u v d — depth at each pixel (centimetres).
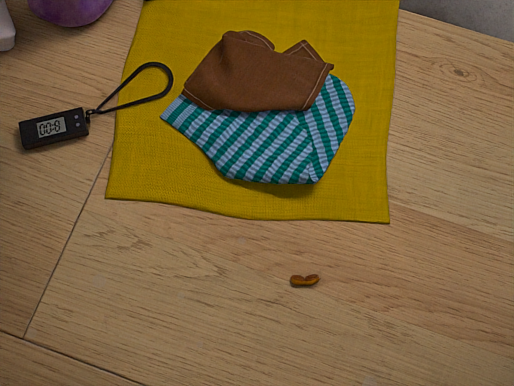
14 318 71.1
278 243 73.4
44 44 81.2
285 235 73.6
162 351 70.0
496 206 74.4
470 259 72.6
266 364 69.5
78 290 72.0
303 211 74.3
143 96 78.8
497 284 71.8
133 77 79.3
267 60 79.3
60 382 69.1
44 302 71.6
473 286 71.7
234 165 74.8
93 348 70.1
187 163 76.2
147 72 79.7
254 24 81.7
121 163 76.2
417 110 78.1
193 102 77.7
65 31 81.7
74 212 74.7
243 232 73.8
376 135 77.0
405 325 70.6
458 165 76.0
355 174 75.6
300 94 77.1
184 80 79.4
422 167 75.9
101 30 81.7
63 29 81.8
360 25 81.5
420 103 78.4
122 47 81.0
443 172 75.7
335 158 76.3
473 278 72.0
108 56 80.6
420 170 75.8
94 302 71.6
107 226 74.1
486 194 74.9
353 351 69.8
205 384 68.9
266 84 78.2
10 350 70.1
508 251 72.9
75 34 81.6
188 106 77.9
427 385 68.7
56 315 71.2
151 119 77.9
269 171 73.9
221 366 69.4
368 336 70.2
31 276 72.5
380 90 78.7
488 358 69.4
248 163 74.6
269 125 76.6
